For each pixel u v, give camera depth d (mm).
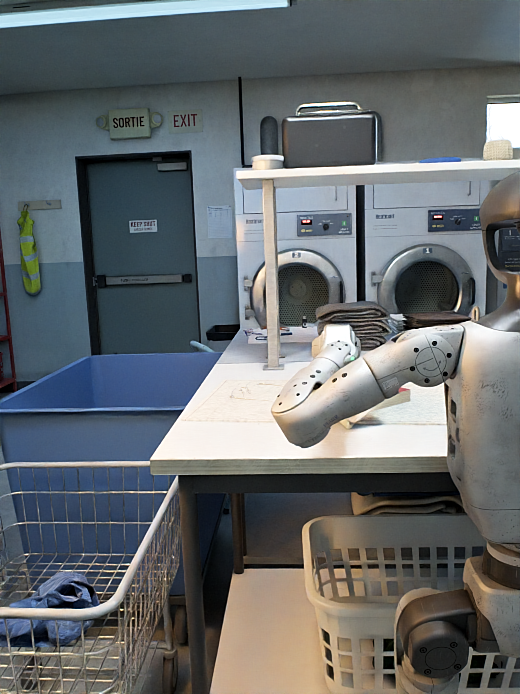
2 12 3208
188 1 3145
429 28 3805
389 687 1274
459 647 792
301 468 926
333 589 1547
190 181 5182
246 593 1666
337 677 1228
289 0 3114
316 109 4815
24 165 5053
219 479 981
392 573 1740
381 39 3987
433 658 800
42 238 5152
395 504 2044
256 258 3869
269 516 2150
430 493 2027
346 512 2159
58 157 5022
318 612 1214
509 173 1566
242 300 3923
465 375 716
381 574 1543
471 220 3724
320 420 750
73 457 1692
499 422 708
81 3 3173
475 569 821
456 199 3716
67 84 4758
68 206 5089
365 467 919
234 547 1756
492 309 4007
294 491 976
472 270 3788
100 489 1710
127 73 4540
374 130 1541
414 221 3761
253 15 3506
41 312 5268
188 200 5212
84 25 3551
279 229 3827
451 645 790
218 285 5119
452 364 728
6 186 5095
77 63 4251
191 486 985
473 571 818
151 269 5340
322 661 1375
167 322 5414
